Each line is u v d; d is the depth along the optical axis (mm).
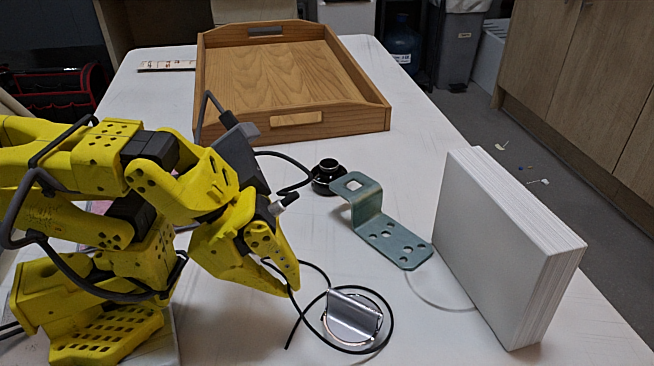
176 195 282
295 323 402
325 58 949
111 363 349
